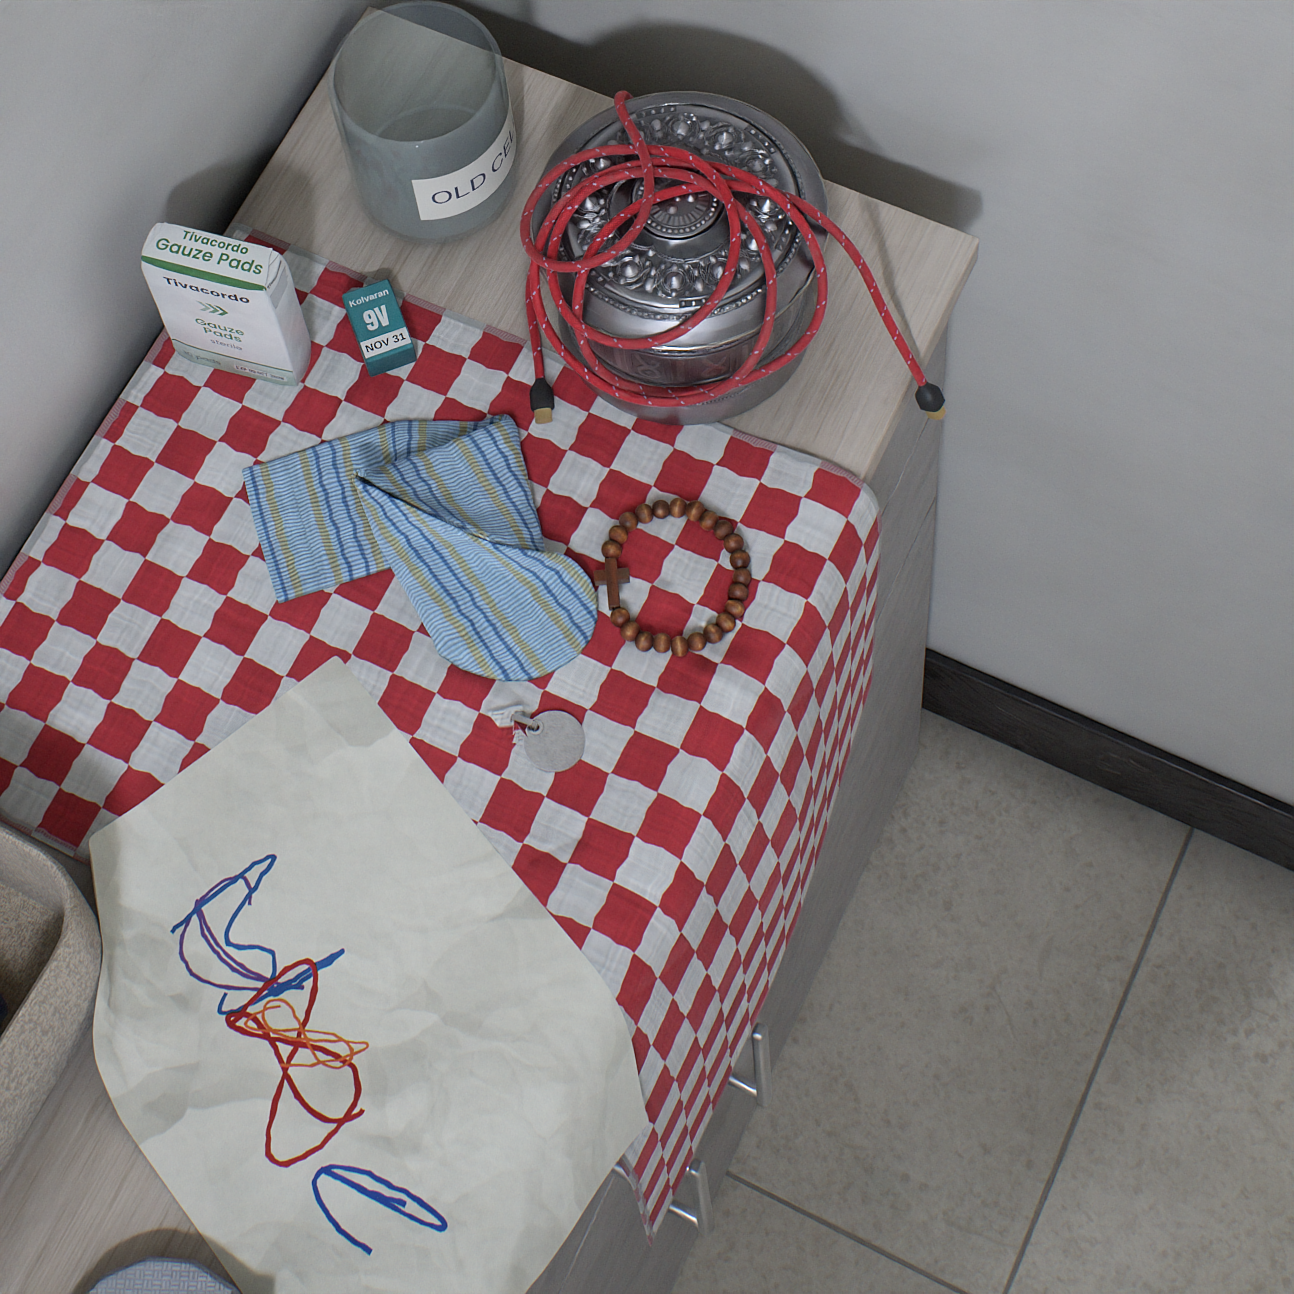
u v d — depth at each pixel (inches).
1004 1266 79.37
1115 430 68.76
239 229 61.49
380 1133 51.19
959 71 59.59
